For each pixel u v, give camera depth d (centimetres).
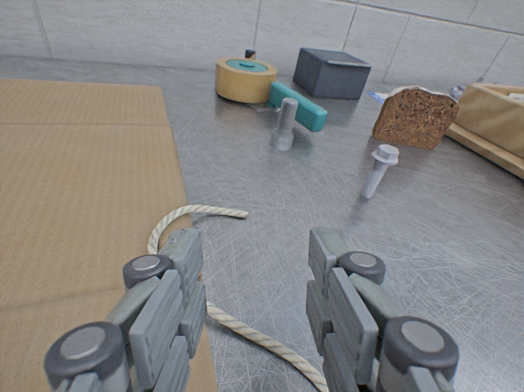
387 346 6.3
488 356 18.9
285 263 22.5
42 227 20.5
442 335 6.3
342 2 64.3
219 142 36.6
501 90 53.5
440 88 85.2
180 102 45.0
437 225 29.7
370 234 26.9
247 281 20.6
